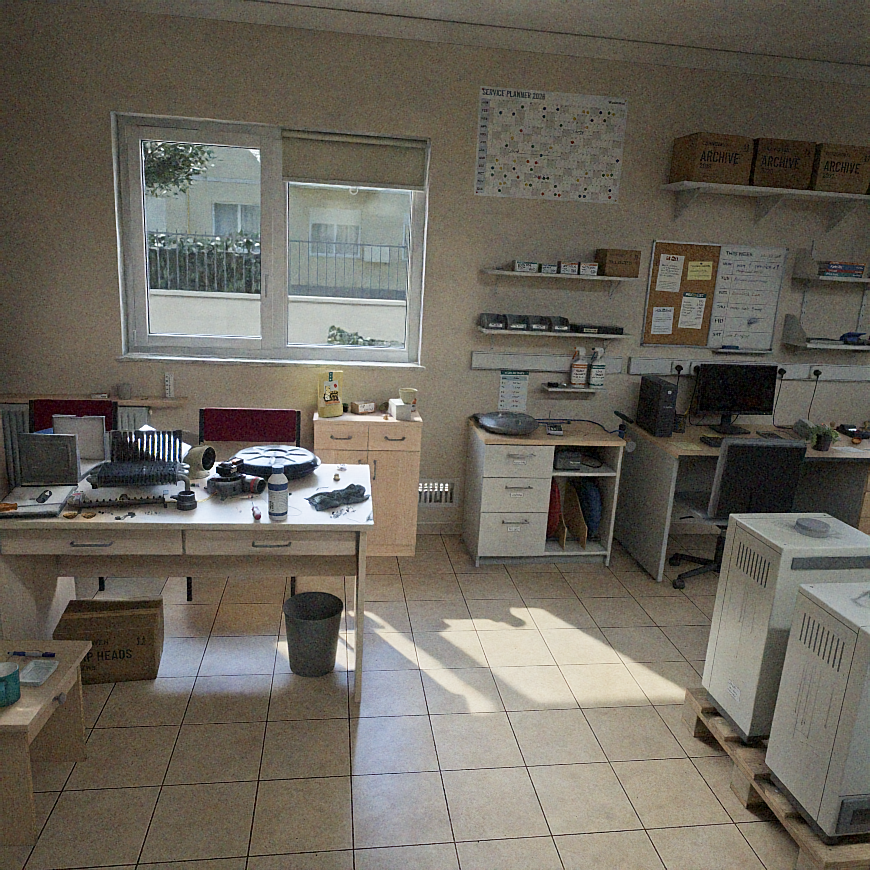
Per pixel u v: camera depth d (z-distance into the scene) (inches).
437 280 158.67
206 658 116.95
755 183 152.08
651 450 157.66
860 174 154.63
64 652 87.66
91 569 116.98
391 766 94.95
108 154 143.30
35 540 96.44
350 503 106.58
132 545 98.20
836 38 140.41
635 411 173.11
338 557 121.57
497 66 149.46
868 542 90.34
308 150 151.04
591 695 112.94
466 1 131.56
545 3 130.26
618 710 109.56
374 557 158.73
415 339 165.79
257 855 80.06
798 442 137.99
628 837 85.47
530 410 169.27
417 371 163.12
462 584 148.20
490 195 155.67
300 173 151.94
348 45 144.53
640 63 153.34
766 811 90.83
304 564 121.16
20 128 140.01
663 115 156.72
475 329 162.60
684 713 106.85
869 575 90.13
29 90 138.63
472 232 157.16
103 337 151.75
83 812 84.56
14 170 141.66
